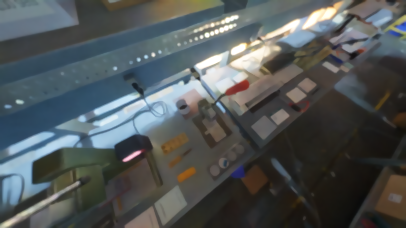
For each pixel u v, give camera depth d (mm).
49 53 144
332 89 1936
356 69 2197
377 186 1074
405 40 2752
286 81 734
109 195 328
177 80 784
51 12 150
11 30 145
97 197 284
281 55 792
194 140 581
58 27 164
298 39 1047
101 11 193
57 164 255
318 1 880
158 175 481
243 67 837
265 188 1235
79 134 567
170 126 612
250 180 1202
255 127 624
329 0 964
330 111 1727
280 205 1170
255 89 631
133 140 428
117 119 620
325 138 1523
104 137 573
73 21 167
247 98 601
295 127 1584
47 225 202
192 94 710
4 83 142
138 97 699
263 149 1429
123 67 425
